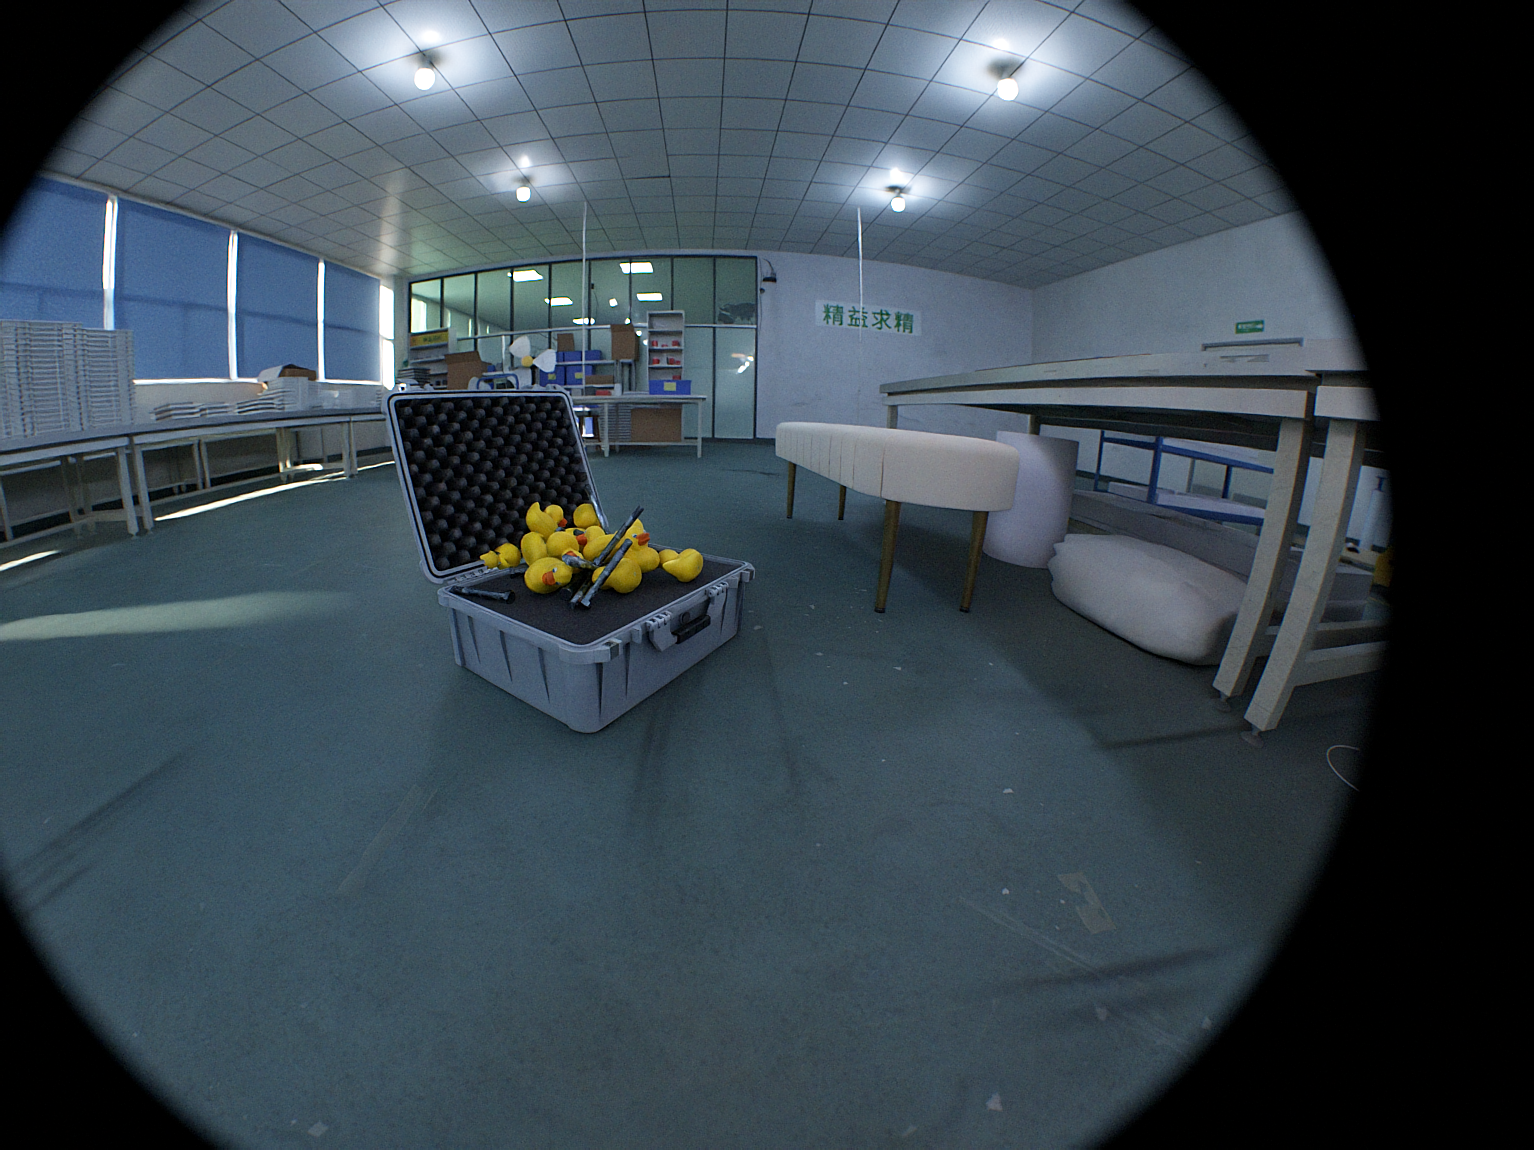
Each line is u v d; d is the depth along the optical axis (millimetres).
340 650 955
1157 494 2012
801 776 630
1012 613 1153
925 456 957
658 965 368
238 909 346
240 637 974
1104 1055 200
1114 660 855
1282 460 474
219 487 3171
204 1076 181
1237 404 545
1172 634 780
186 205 3500
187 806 460
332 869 431
